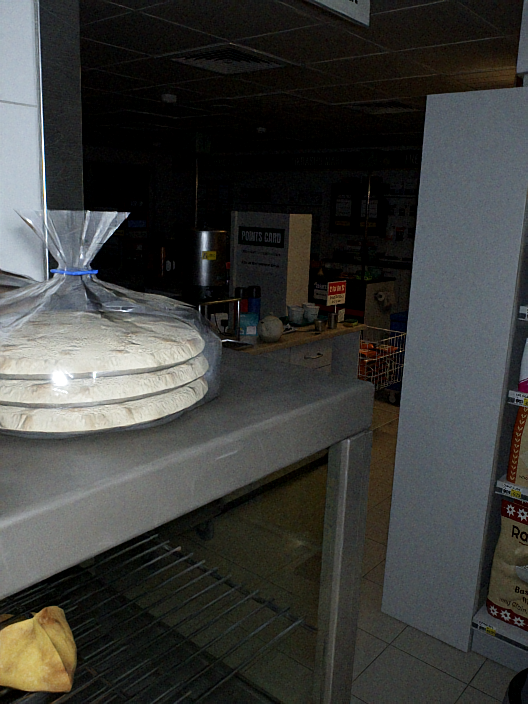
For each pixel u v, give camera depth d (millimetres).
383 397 5250
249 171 9317
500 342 1952
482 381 2009
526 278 2072
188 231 2933
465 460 2089
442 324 2069
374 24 2743
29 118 767
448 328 2058
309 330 3536
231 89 4406
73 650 464
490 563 2335
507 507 2105
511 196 1863
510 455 2073
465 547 2136
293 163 8774
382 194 7779
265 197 8958
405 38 2944
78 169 825
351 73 3747
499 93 1839
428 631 2284
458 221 1981
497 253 1916
